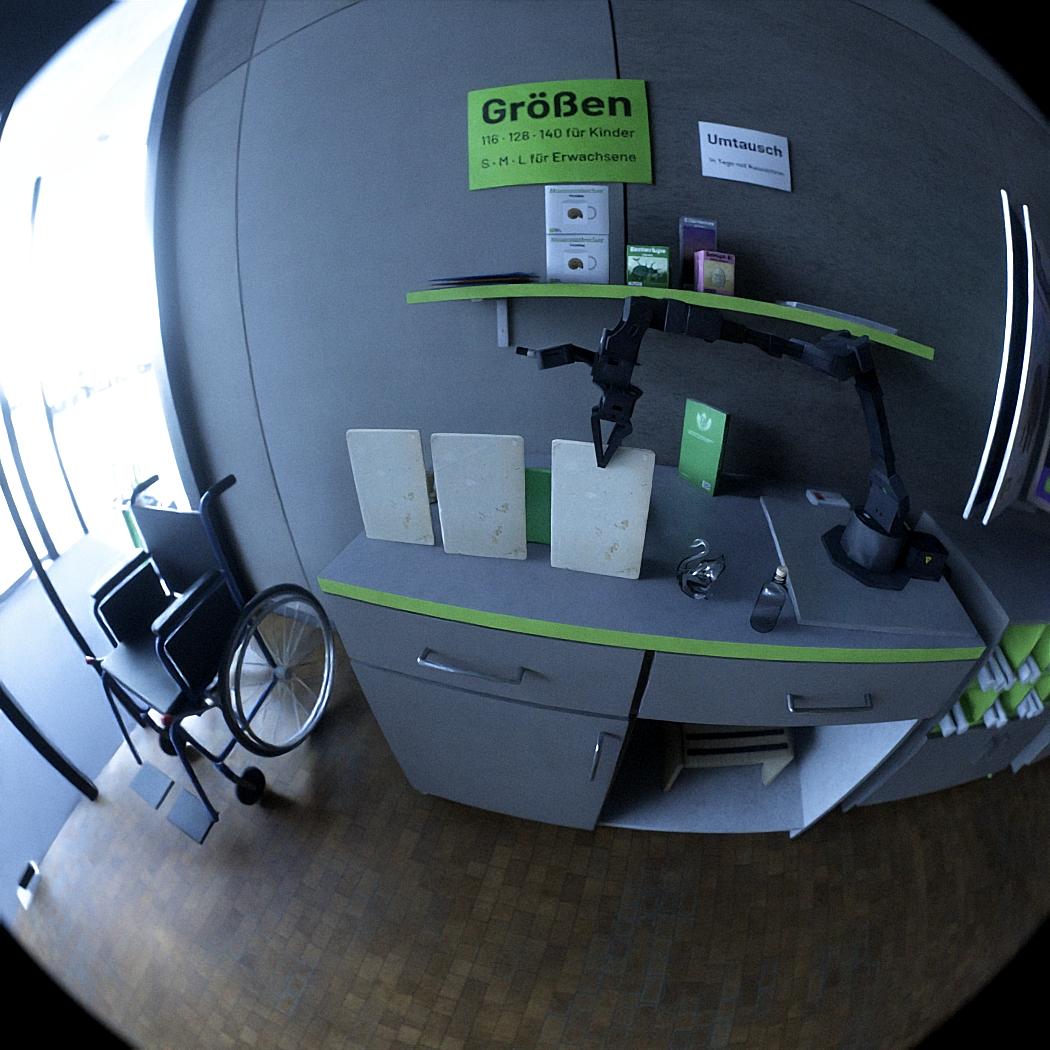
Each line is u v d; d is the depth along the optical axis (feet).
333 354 3.636
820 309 1.951
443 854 3.120
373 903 2.565
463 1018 1.580
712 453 2.814
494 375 3.400
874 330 1.774
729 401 3.006
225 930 1.837
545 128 2.229
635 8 1.376
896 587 1.788
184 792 2.803
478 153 2.435
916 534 1.968
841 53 1.003
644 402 3.203
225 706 2.944
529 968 2.079
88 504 10.314
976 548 2.198
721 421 2.656
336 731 4.326
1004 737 1.769
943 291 1.874
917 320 2.116
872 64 0.917
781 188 2.019
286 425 4.191
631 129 2.096
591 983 1.903
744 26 1.211
